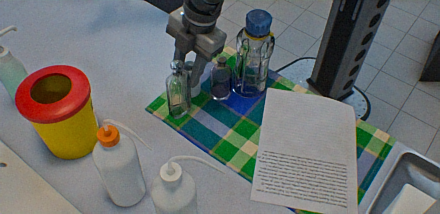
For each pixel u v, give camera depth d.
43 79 0.789
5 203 0.687
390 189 0.805
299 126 0.897
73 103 0.718
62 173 0.813
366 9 1.369
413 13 2.568
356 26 1.442
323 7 2.586
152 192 0.625
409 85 2.178
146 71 0.994
